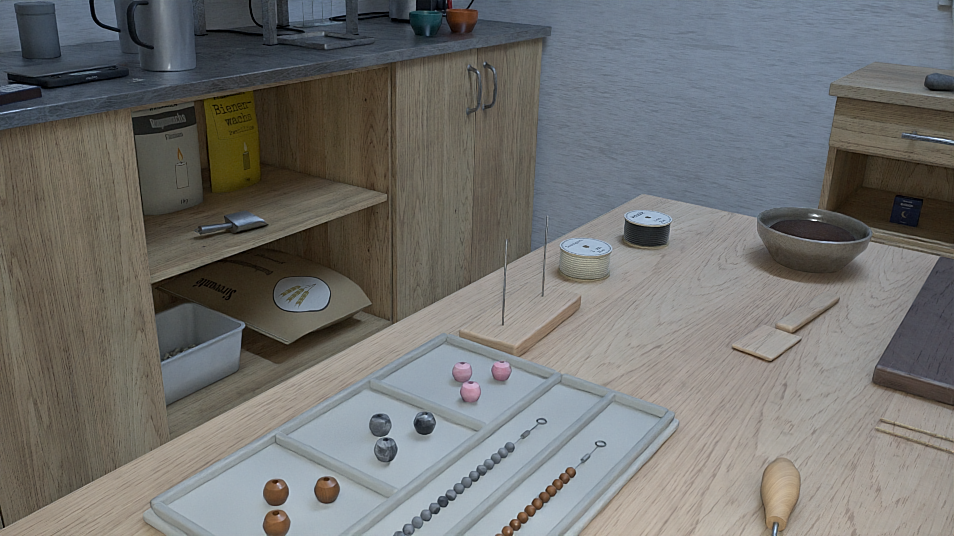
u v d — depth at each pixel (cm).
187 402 212.7
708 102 265.3
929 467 63.5
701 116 267.8
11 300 158.1
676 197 280.6
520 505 56.9
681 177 277.6
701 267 99.6
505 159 286.1
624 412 68.1
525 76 283.9
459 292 91.0
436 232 263.8
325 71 206.7
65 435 174.2
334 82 243.5
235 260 258.5
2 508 166.4
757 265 100.7
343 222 257.8
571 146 297.5
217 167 238.3
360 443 63.1
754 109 257.8
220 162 237.9
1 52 208.4
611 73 281.0
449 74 250.2
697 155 272.3
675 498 59.4
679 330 84.0
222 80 182.7
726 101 261.9
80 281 168.8
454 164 263.0
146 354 186.0
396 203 244.8
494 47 265.4
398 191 243.9
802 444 66.0
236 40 235.2
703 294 92.3
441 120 252.3
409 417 66.6
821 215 105.9
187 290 254.1
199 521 54.5
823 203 210.9
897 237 203.5
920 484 61.5
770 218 105.6
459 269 279.3
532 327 80.0
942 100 186.3
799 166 255.0
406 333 81.8
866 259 103.5
